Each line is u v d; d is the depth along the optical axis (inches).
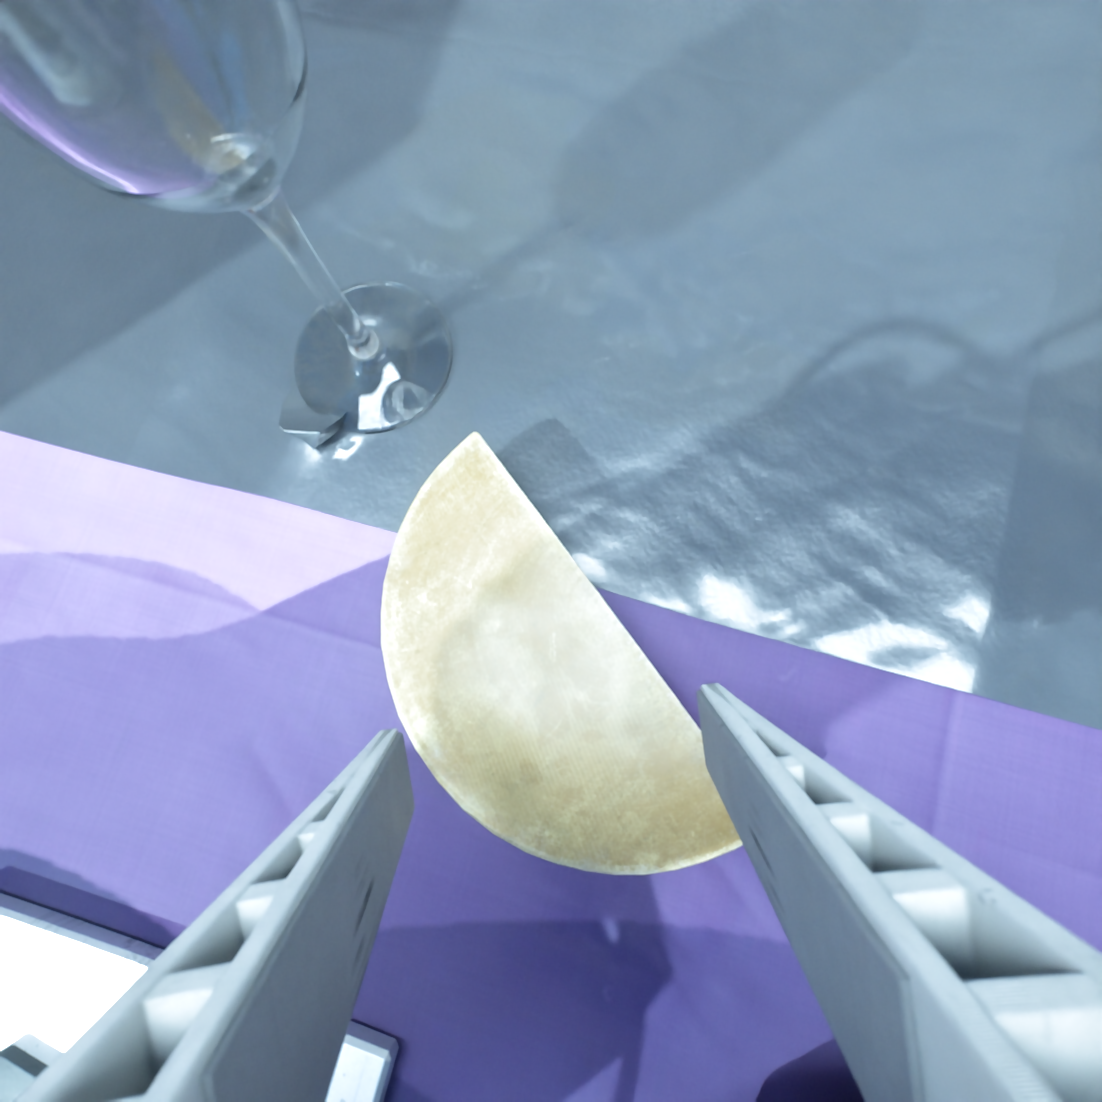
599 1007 8.13
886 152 10.05
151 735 9.39
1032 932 2.71
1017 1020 2.39
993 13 10.32
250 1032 2.97
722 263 9.97
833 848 3.35
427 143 10.93
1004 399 8.99
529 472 9.60
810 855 3.43
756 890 8.21
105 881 9.04
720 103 10.46
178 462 10.19
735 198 10.16
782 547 9.00
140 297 10.87
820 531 9.00
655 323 9.88
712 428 9.45
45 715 9.60
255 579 9.71
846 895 3.10
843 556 8.90
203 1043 2.75
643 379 9.71
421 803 8.82
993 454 8.85
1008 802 8.15
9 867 9.21
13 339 10.92
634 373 9.75
